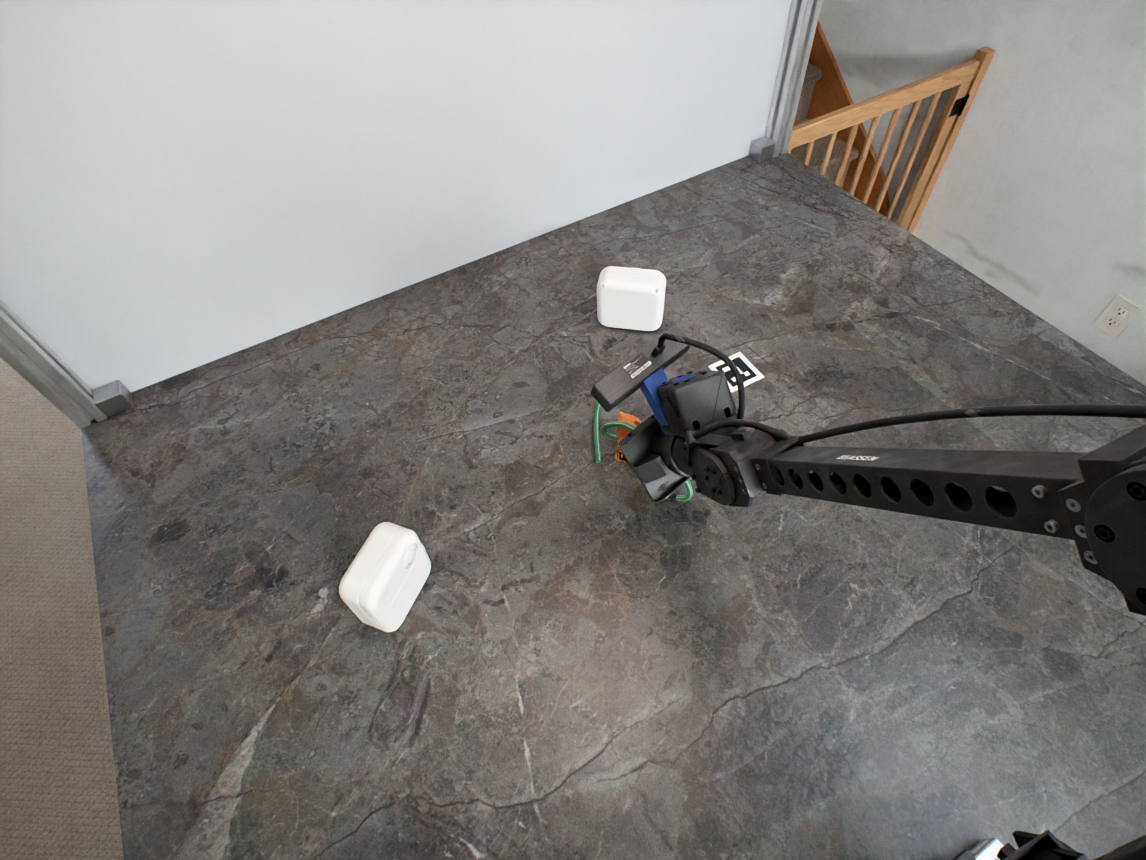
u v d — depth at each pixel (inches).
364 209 40.59
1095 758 26.20
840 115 62.36
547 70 40.55
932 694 27.95
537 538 33.39
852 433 36.77
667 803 25.80
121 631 31.13
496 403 39.19
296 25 32.01
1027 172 70.07
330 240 40.83
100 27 28.30
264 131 34.55
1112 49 58.97
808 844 24.78
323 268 41.92
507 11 36.81
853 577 31.41
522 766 26.83
